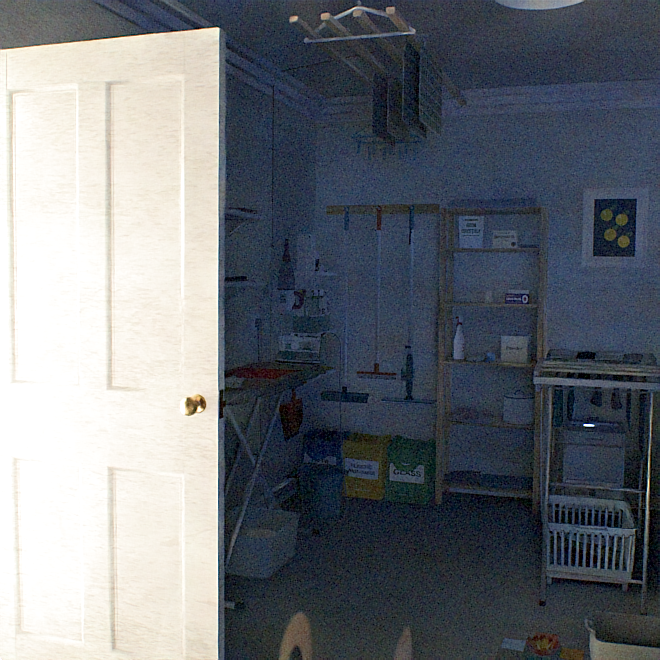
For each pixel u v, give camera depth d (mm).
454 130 4949
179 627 2278
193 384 2205
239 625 3093
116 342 2289
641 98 4564
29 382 2384
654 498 4690
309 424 5279
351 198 5181
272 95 4468
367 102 5021
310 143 5134
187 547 2241
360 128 5136
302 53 4079
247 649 2894
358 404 5246
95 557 2340
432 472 4814
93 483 2327
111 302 2284
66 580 2392
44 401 2364
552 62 4183
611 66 4240
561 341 4821
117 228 2267
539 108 4762
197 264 2180
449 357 4905
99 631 2351
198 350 2194
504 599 3369
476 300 4689
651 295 4647
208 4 3339
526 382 4900
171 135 2196
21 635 2445
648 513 3196
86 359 2310
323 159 5226
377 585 3512
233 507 3978
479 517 4521
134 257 2254
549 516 4235
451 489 5063
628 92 4570
